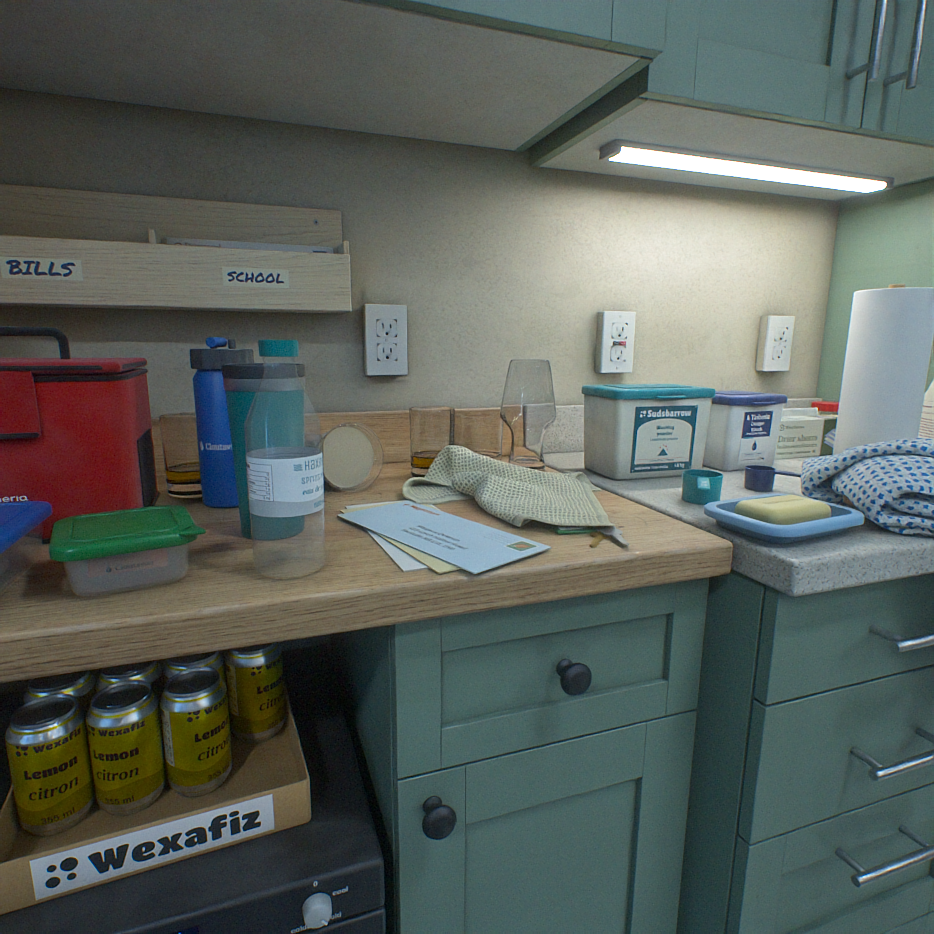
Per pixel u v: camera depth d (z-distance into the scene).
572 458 1.097
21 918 0.510
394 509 0.731
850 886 0.762
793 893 0.725
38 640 0.428
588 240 1.107
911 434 0.934
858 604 0.651
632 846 0.714
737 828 0.686
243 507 0.624
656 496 0.822
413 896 0.611
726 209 1.194
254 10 0.599
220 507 0.747
